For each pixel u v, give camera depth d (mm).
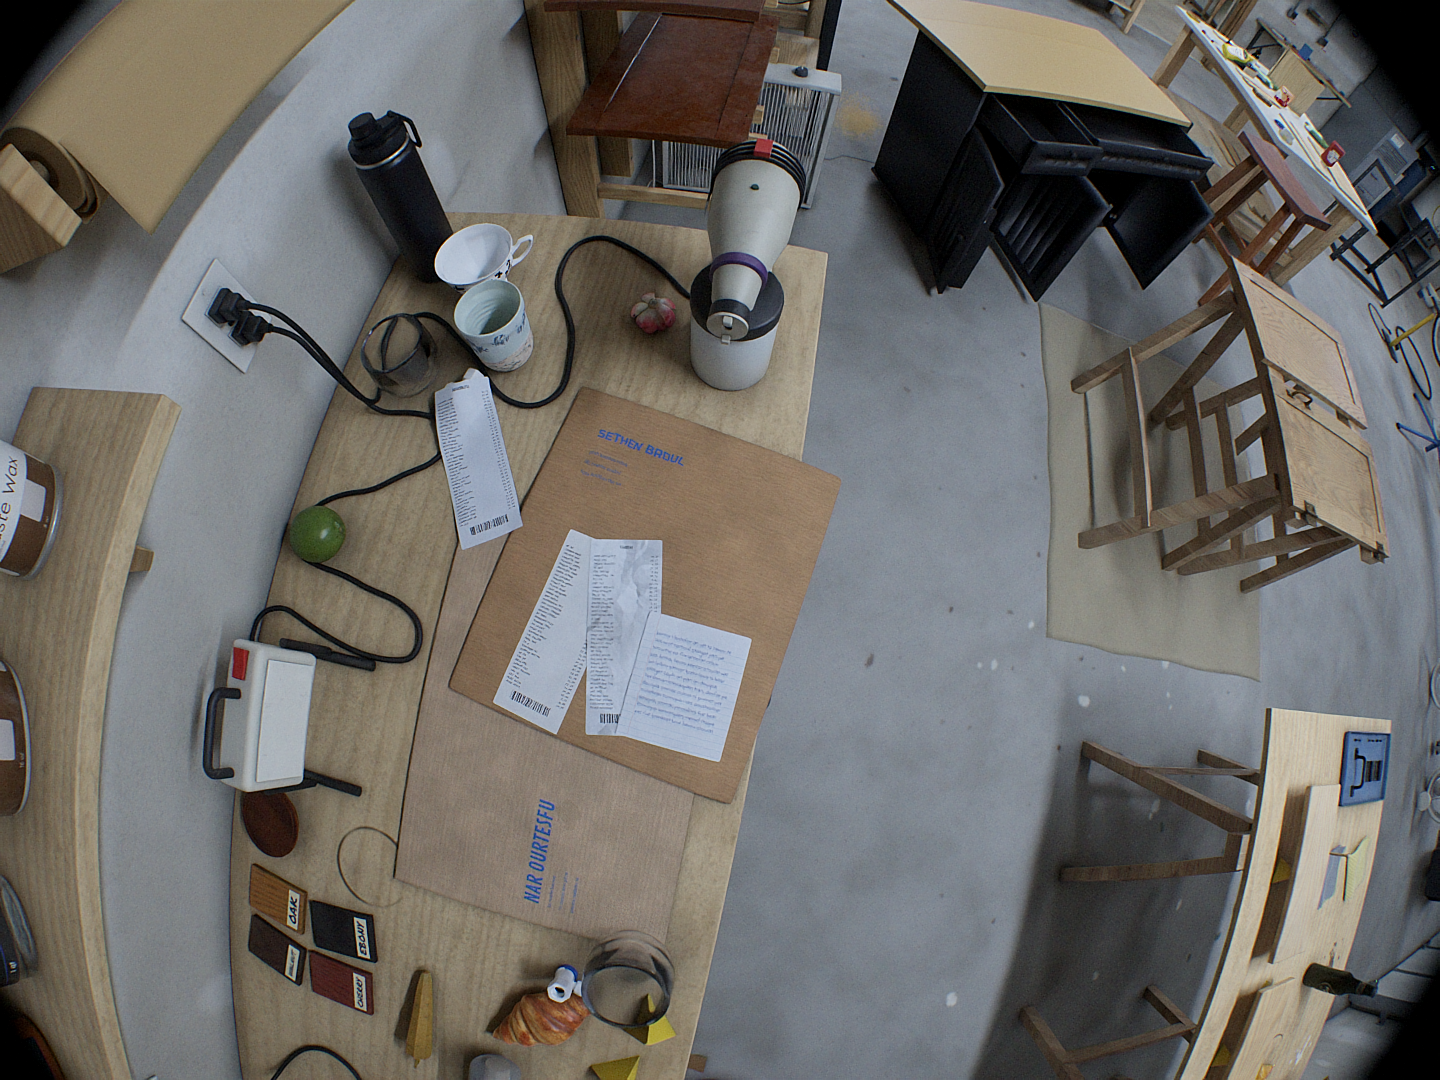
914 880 1364
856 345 1705
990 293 1786
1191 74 2630
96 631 190
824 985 1292
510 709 566
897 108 1538
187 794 449
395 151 477
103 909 289
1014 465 1637
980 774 1432
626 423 644
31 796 161
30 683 176
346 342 651
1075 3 2698
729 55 978
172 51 152
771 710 1460
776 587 608
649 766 559
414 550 608
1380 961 1137
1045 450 1655
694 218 1804
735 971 1299
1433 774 1336
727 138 895
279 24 220
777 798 1410
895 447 1632
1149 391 1737
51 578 191
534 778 556
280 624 582
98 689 191
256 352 490
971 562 1563
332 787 535
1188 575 1582
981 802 1415
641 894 533
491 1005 497
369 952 495
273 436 555
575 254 703
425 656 583
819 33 1962
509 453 636
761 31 1005
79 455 208
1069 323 1779
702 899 538
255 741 419
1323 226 1180
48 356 229
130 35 117
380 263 670
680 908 535
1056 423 1678
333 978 481
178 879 414
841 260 1783
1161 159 1210
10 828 152
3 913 117
